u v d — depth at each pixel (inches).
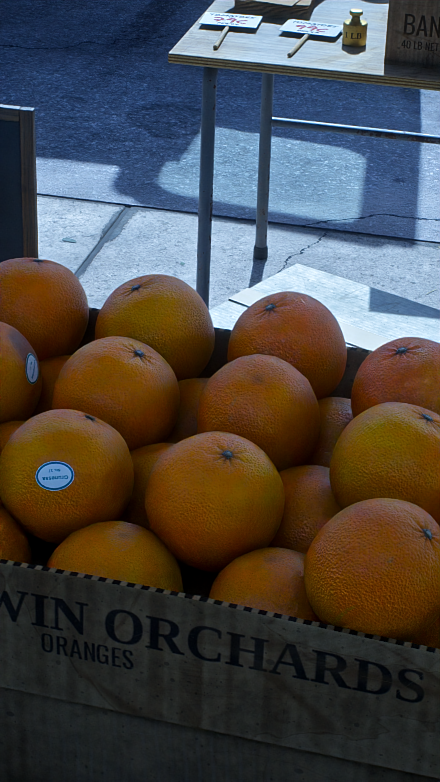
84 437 35.92
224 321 95.53
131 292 41.71
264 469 35.46
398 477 35.16
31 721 35.93
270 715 33.90
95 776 36.27
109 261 137.31
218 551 35.14
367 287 99.95
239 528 34.95
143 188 151.26
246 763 34.95
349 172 156.21
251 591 33.97
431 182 154.64
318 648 32.82
